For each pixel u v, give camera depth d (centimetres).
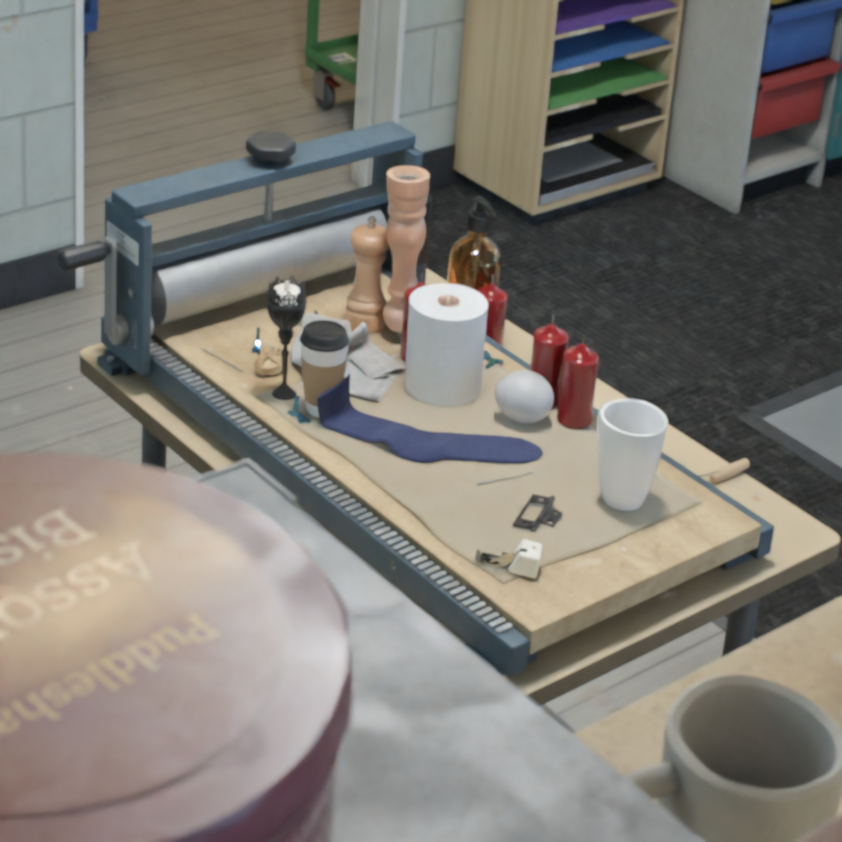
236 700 56.4
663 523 256.3
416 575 245.1
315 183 534.9
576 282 498.2
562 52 515.9
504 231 519.5
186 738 54.9
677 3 526.1
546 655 241.7
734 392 457.7
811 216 543.5
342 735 57.9
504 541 249.7
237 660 58.0
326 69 574.8
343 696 57.4
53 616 59.0
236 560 62.2
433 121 529.5
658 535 253.9
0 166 448.5
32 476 65.3
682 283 502.6
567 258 509.2
